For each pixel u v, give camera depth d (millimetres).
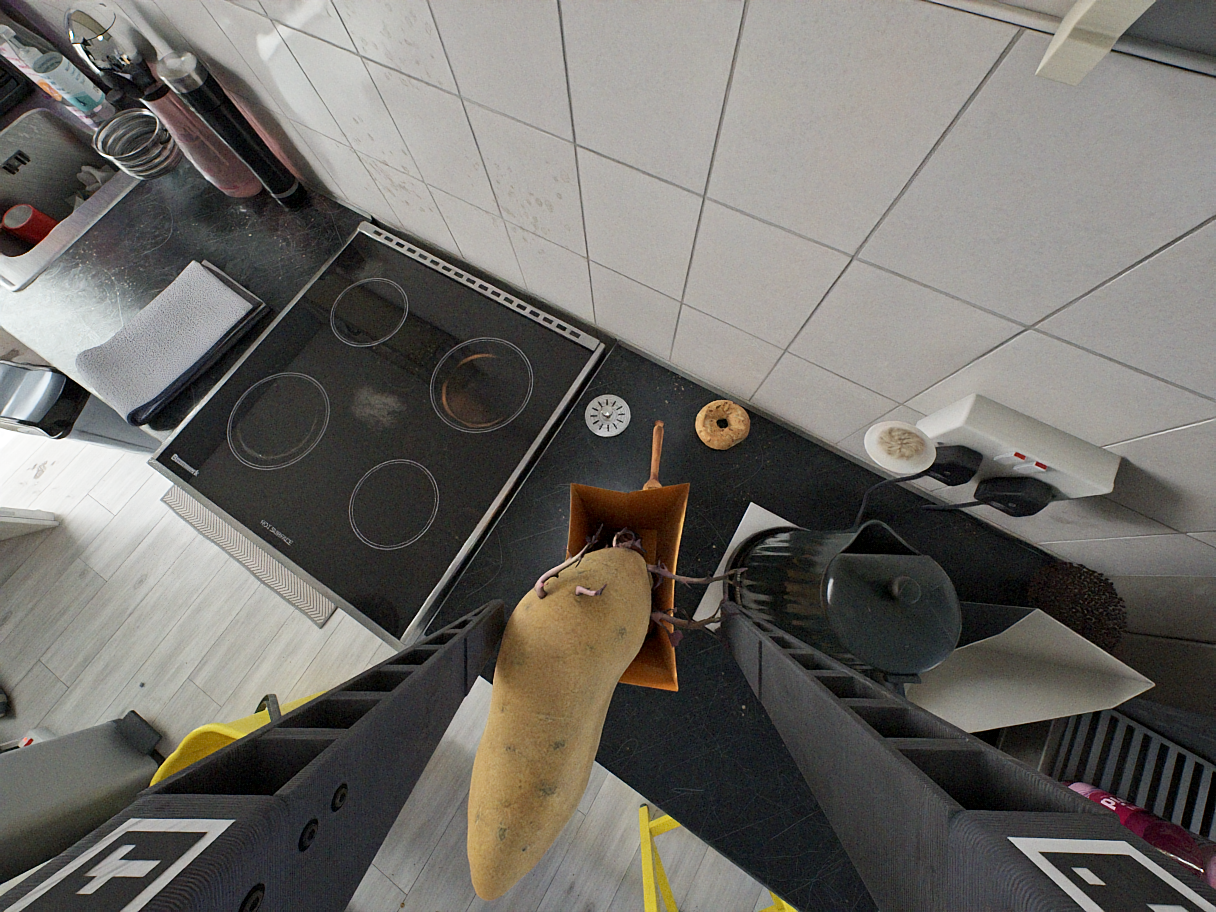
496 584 613
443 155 535
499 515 661
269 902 51
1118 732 466
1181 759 496
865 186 304
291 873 55
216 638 1510
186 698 1461
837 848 505
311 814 58
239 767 65
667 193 401
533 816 119
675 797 528
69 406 1373
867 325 408
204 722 1436
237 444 685
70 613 1568
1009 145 245
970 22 214
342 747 65
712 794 527
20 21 940
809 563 395
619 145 384
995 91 230
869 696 87
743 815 519
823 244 361
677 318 567
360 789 70
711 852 1251
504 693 130
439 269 748
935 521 600
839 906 490
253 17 505
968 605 418
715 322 530
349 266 771
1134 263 262
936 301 350
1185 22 187
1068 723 471
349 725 81
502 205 559
